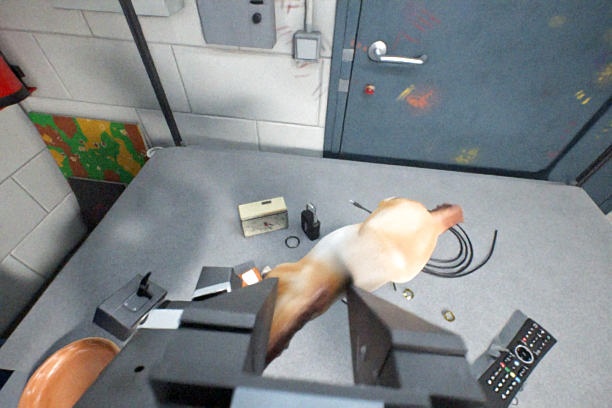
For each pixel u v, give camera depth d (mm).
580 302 628
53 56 1000
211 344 89
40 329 558
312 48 805
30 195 1280
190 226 736
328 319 587
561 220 787
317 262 192
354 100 946
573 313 610
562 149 968
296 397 75
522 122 918
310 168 904
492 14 720
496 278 661
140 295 350
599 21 699
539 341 548
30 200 1279
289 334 163
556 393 509
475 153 1029
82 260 669
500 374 508
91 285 619
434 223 191
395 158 1098
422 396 78
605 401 504
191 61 940
